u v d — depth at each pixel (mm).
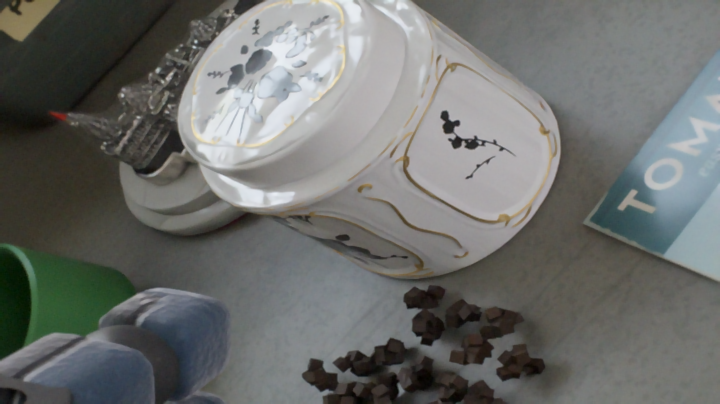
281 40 316
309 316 373
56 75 497
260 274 396
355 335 358
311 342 367
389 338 350
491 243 338
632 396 295
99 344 159
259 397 369
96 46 498
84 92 510
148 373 158
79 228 470
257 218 410
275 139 301
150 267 432
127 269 439
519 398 314
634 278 311
